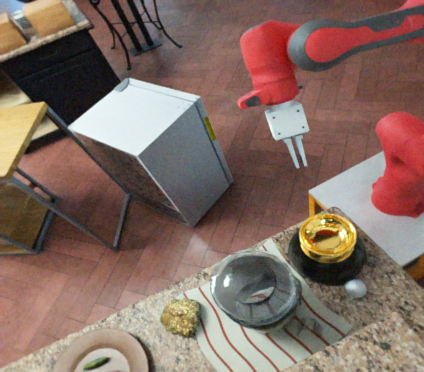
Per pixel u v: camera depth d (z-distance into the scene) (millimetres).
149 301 1028
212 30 3623
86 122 1714
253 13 3660
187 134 1701
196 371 886
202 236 2125
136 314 1012
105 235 2285
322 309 913
